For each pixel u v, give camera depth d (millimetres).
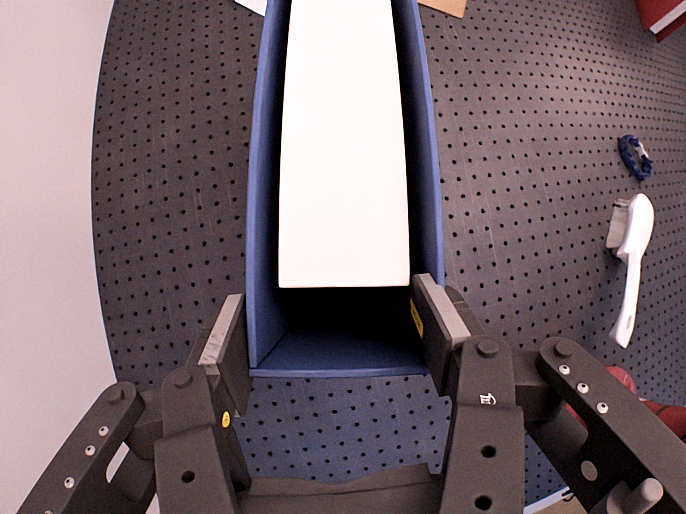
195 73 419
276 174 137
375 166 112
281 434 398
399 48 133
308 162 111
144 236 404
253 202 98
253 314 96
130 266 401
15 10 188
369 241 111
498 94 439
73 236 353
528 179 433
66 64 320
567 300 426
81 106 372
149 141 418
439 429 408
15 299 233
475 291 420
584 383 54
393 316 169
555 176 436
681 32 502
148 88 416
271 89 116
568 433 62
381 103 114
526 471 410
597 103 454
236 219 417
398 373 97
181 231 407
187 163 412
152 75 416
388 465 402
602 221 436
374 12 117
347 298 412
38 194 285
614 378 53
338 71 114
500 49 445
